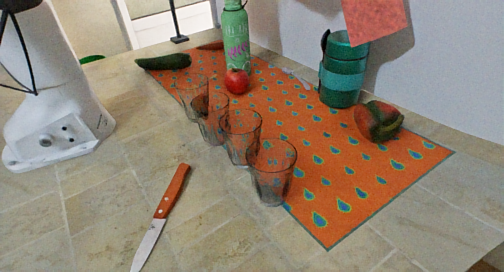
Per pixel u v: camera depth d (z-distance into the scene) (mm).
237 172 517
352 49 553
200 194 483
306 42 796
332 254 384
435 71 547
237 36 722
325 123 609
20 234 454
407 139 548
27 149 567
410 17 545
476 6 475
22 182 545
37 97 539
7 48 482
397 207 433
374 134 517
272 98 708
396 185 464
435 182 464
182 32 2095
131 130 651
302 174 499
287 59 882
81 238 436
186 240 418
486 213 418
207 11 2130
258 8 914
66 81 543
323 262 376
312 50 790
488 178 465
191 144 592
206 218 444
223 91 758
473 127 537
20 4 426
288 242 402
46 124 555
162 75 865
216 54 960
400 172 485
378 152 527
